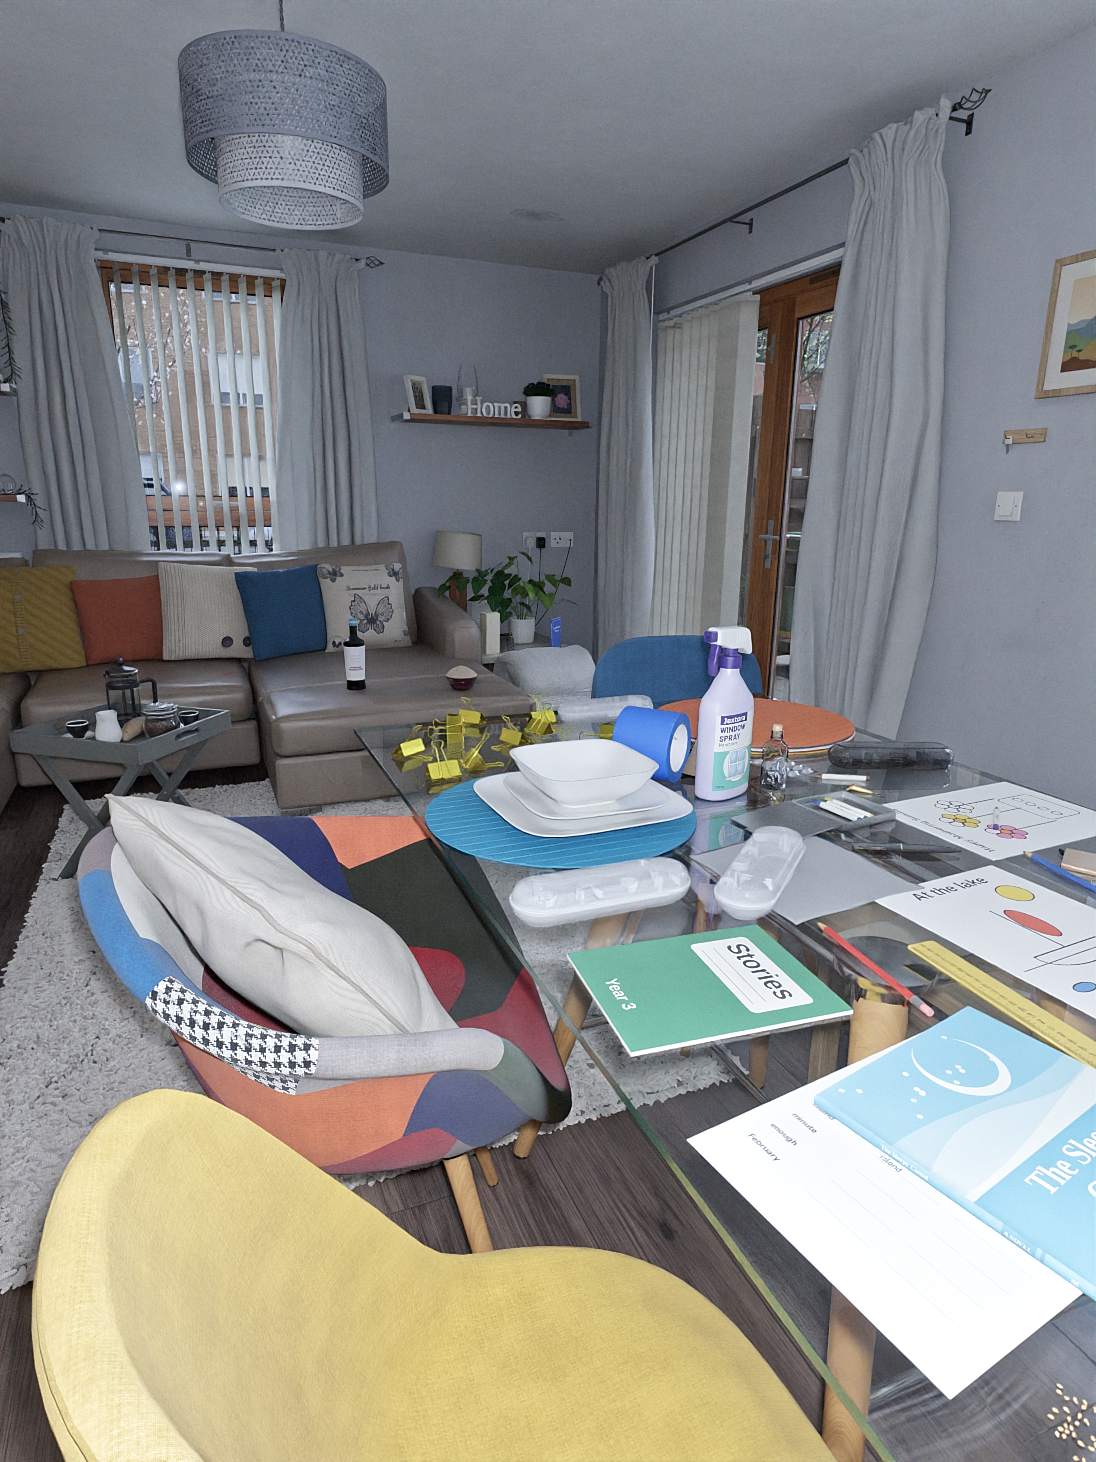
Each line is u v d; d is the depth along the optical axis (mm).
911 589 2879
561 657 3957
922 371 2773
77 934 2351
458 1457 691
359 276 4406
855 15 2234
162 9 2250
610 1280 844
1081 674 2451
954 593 2830
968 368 2707
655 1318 806
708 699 1275
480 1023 1250
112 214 3928
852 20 2258
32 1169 1535
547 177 3392
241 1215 597
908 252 2711
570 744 1329
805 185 3306
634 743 1356
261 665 3931
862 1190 575
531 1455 698
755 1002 779
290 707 3207
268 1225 623
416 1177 1559
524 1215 1480
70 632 3729
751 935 898
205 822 997
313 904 853
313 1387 630
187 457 4374
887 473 2854
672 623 4588
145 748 2461
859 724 3107
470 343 4697
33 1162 1557
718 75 2558
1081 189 2332
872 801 1276
